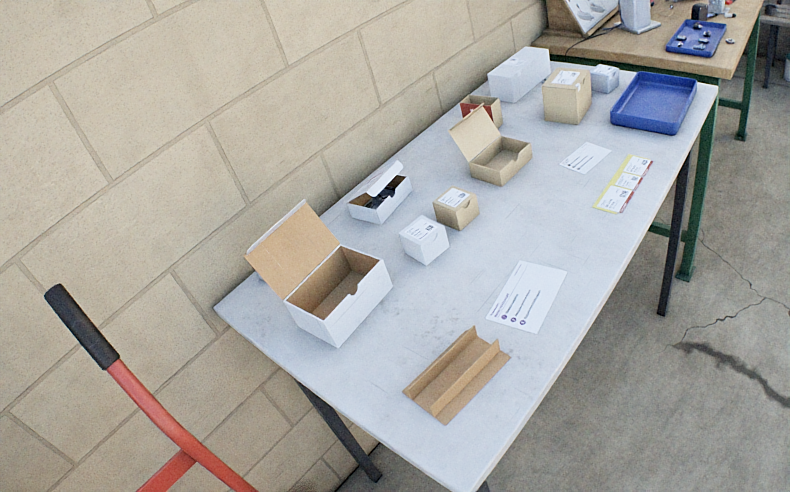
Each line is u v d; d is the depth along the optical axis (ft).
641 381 4.897
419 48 3.921
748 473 3.795
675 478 4.015
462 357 2.372
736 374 4.584
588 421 4.741
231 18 2.689
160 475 2.018
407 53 3.838
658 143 3.264
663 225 5.636
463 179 3.496
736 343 4.851
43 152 2.137
